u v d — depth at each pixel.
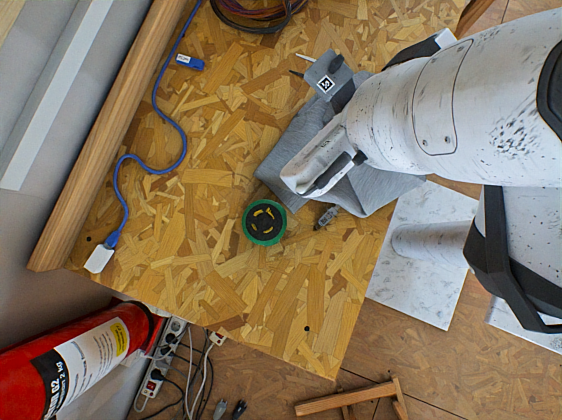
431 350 1.185
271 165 0.433
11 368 0.349
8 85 0.303
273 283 0.440
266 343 0.429
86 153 0.413
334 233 0.448
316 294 0.438
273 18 0.485
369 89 0.241
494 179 0.159
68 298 0.528
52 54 0.333
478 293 1.211
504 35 0.138
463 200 1.245
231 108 0.472
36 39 0.313
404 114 0.193
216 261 0.444
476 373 1.174
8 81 0.302
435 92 0.164
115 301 0.679
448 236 0.803
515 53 0.128
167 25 0.466
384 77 0.229
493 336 1.191
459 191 1.262
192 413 1.144
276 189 0.452
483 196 0.231
